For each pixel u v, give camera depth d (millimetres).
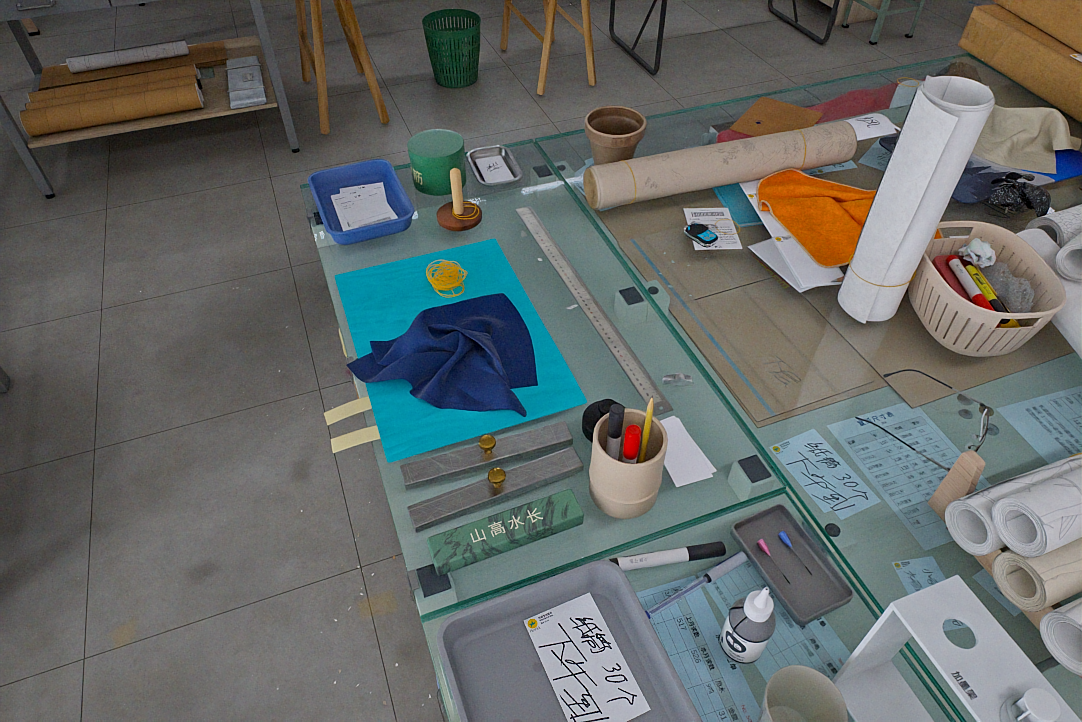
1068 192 1448
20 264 2502
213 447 1959
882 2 3582
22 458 1935
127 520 1804
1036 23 1621
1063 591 713
